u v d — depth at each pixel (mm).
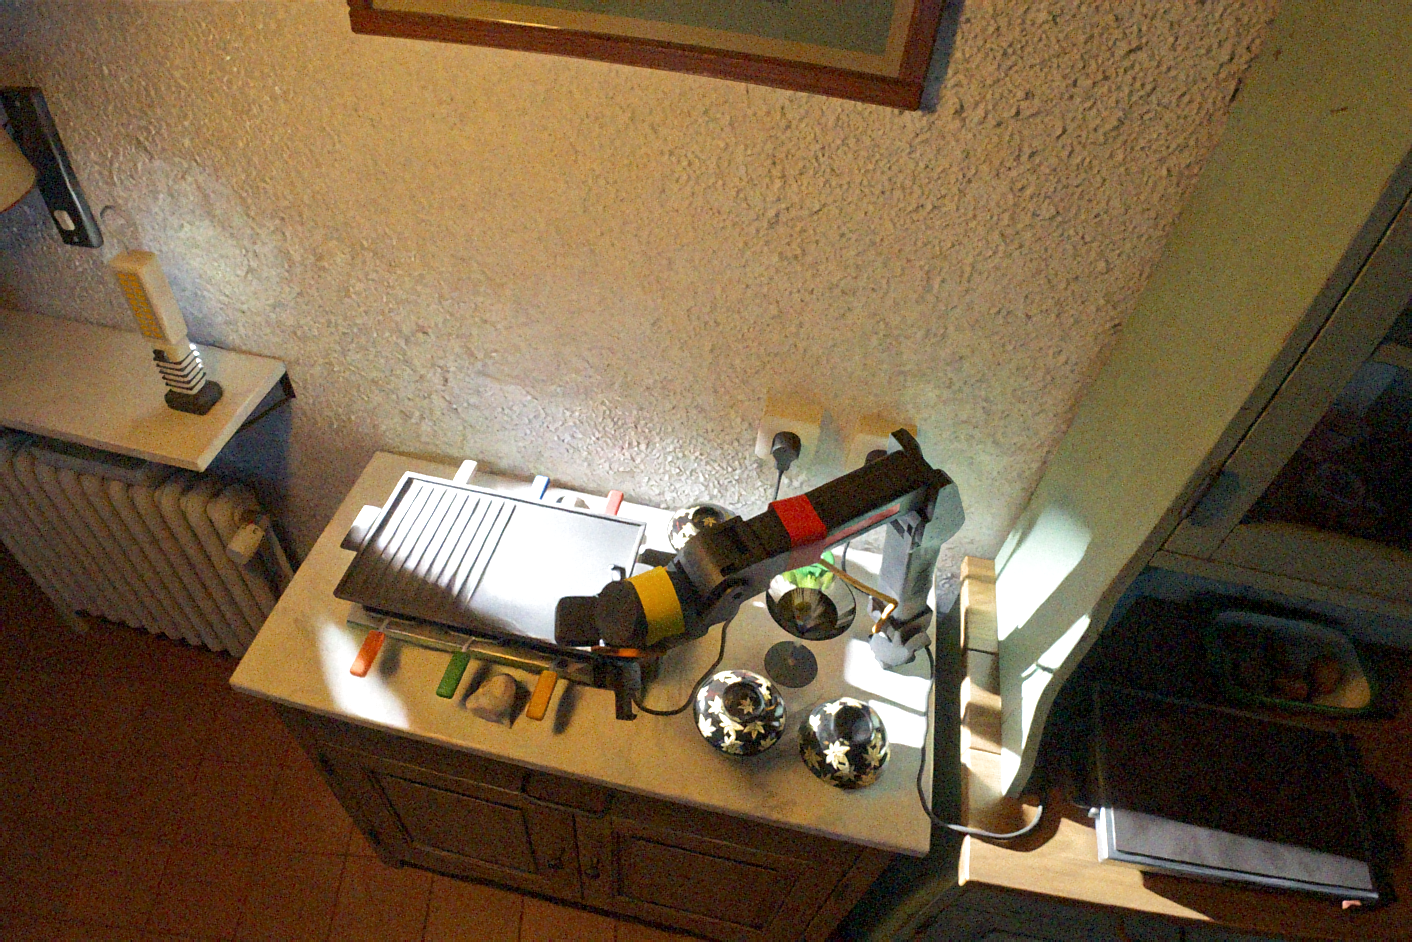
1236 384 662
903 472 823
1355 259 538
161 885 1656
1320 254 565
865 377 1084
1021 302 957
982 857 963
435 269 1099
